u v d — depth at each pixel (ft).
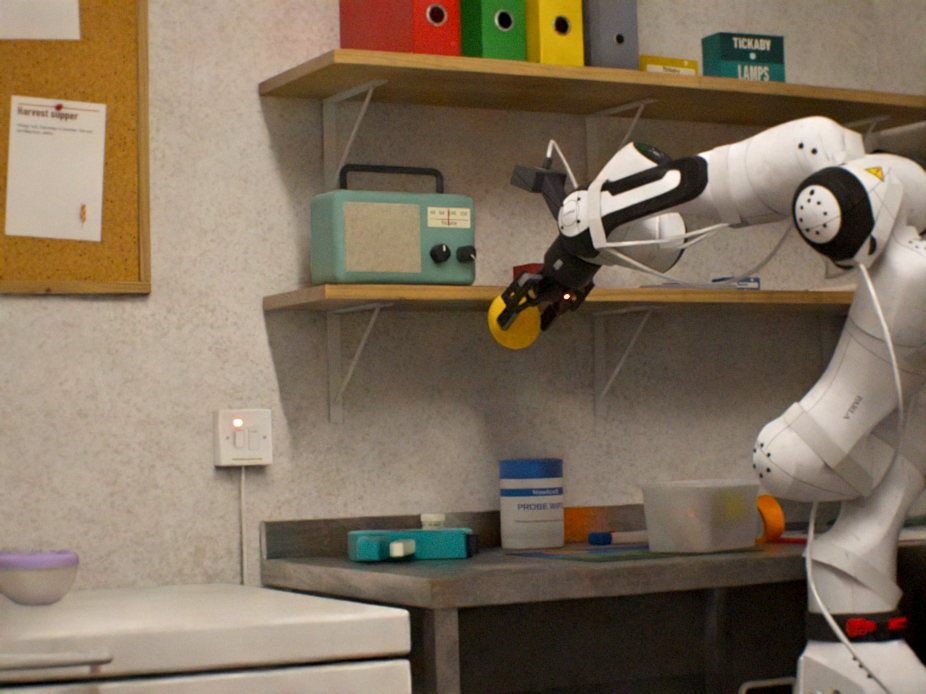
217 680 7.522
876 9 12.117
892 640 7.841
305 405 10.207
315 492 10.206
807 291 10.760
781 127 7.921
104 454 9.688
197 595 8.889
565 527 10.800
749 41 11.093
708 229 8.154
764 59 11.122
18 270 9.493
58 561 8.396
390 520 10.310
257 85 10.177
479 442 10.670
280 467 10.123
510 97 10.443
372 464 10.367
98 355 9.701
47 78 9.609
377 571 8.896
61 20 9.652
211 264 10.007
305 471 10.187
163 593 9.041
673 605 11.196
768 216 8.050
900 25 11.916
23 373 9.517
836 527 8.060
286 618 7.675
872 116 11.330
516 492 10.246
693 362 11.348
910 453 7.967
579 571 8.688
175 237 9.924
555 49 9.914
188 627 7.471
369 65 9.424
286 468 10.138
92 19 9.733
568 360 10.958
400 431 10.453
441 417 10.571
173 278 9.908
